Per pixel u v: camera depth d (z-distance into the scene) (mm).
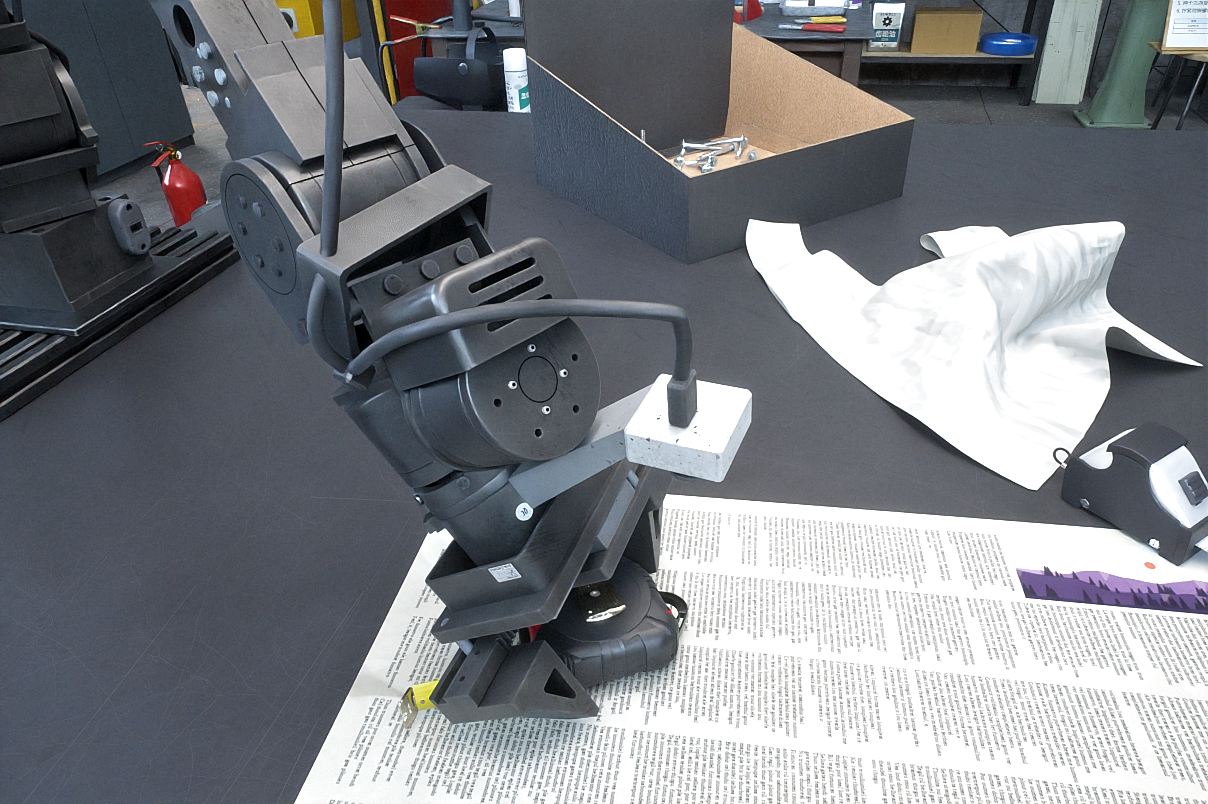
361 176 315
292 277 313
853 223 851
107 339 681
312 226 302
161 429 582
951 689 379
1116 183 919
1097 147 1027
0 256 650
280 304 333
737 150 1046
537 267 284
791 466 521
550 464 320
